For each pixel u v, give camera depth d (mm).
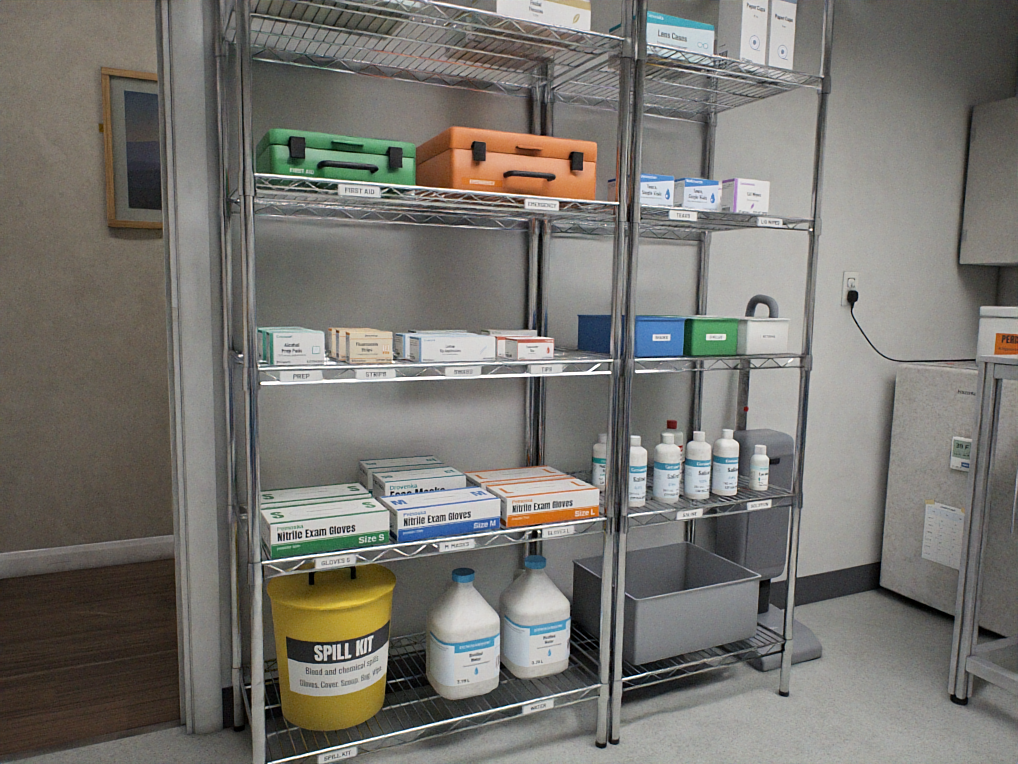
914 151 2605
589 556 2223
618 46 1611
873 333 2624
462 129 1499
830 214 2473
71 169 2680
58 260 2696
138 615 2439
